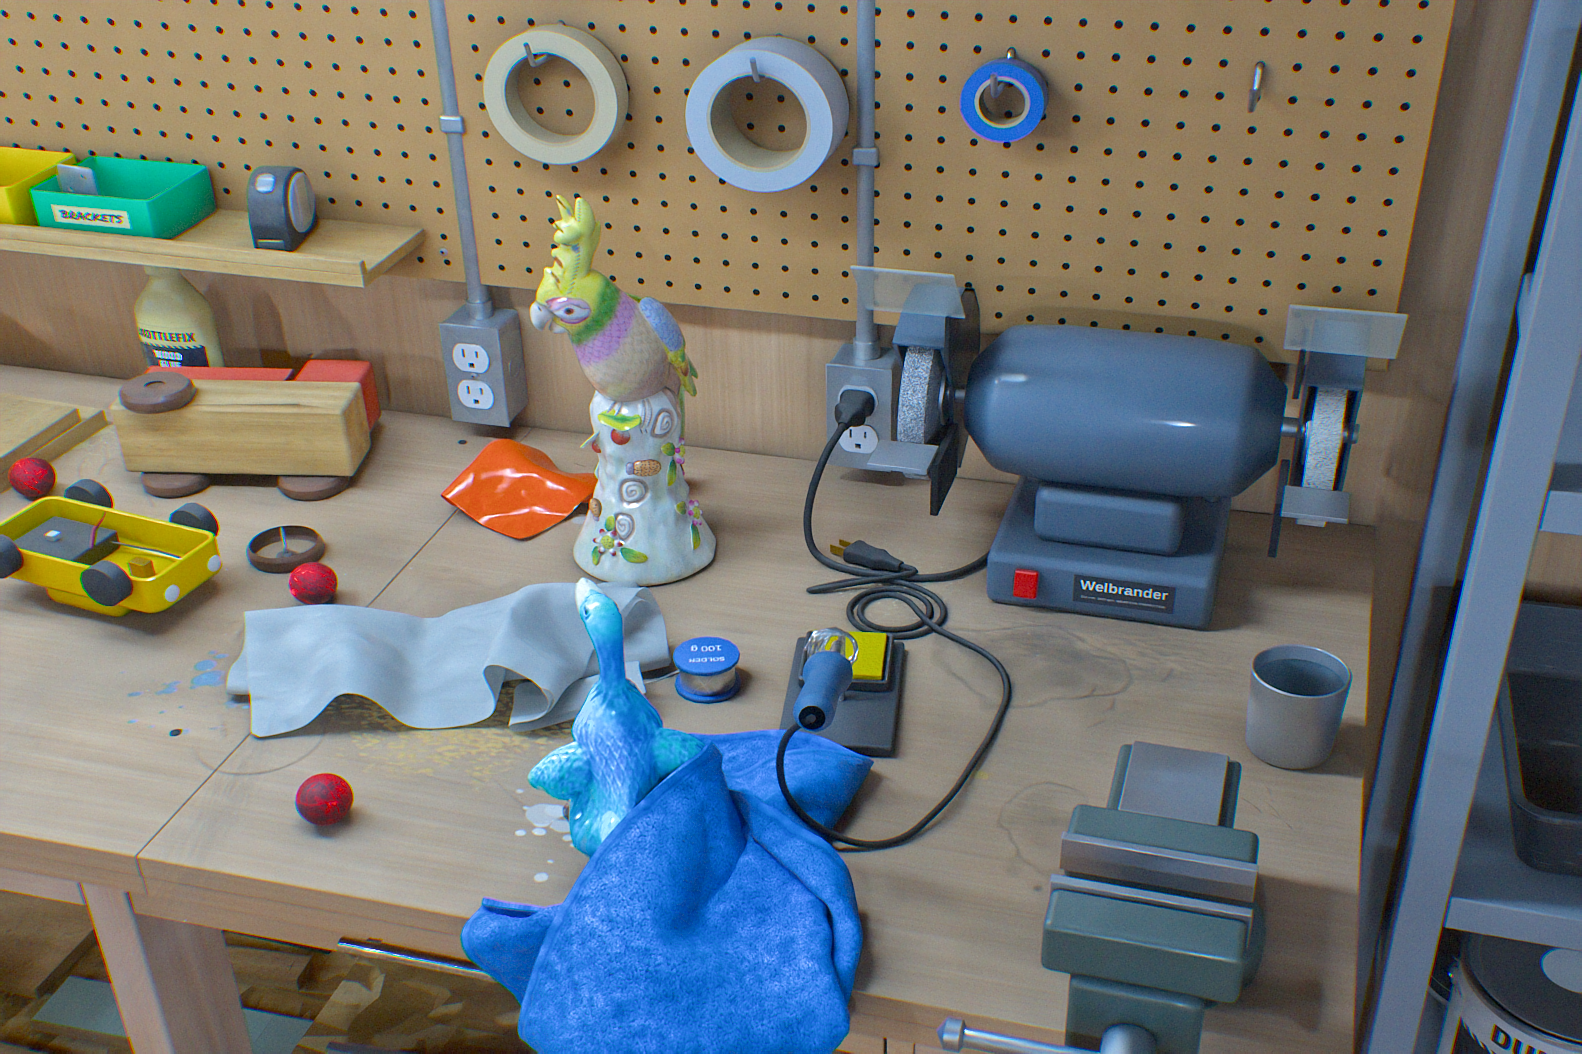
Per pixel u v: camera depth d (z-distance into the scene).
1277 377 1.337
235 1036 1.513
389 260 1.530
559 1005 1.069
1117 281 1.433
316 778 1.185
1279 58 1.307
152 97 1.585
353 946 1.225
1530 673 1.453
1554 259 0.984
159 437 1.569
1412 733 1.574
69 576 1.390
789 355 1.582
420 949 1.274
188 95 1.574
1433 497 1.449
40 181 1.589
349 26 1.496
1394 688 1.555
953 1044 0.946
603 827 1.095
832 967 1.050
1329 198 1.352
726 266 1.520
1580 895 1.235
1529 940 1.235
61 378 1.799
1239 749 1.253
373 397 1.643
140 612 1.426
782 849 1.104
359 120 1.541
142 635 1.398
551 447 1.657
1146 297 1.433
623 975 1.043
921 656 1.356
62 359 1.812
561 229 1.290
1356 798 1.206
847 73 1.401
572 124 1.488
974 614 1.405
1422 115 1.302
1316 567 1.457
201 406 1.553
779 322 1.566
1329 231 1.365
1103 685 1.321
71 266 1.745
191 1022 1.444
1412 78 1.290
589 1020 1.051
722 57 1.361
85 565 1.378
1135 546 1.382
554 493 1.540
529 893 1.137
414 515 1.552
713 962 1.049
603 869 1.073
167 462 1.582
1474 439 1.413
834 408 1.540
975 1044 0.947
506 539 1.515
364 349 1.704
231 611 1.425
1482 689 1.139
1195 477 1.326
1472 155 1.334
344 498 1.580
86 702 1.322
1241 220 1.379
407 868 1.159
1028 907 1.119
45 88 1.610
